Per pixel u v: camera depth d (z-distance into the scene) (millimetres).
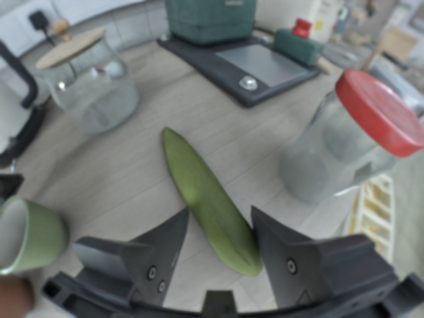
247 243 88
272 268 67
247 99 193
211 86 240
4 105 142
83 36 113
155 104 222
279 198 140
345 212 123
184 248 121
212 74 231
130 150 178
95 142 189
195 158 133
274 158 165
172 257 81
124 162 170
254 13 251
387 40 184
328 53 327
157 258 65
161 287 63
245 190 147
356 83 59
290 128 188
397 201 816
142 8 310
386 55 153
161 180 157
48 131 212
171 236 82
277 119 197
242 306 90
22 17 133
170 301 95
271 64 241
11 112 157
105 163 170
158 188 152
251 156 168
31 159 179
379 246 636
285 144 174
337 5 257
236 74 222
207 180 118
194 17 224
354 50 451
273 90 202
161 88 244
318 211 129
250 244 87
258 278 103
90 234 125
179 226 94
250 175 156
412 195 805
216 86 240
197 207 110
